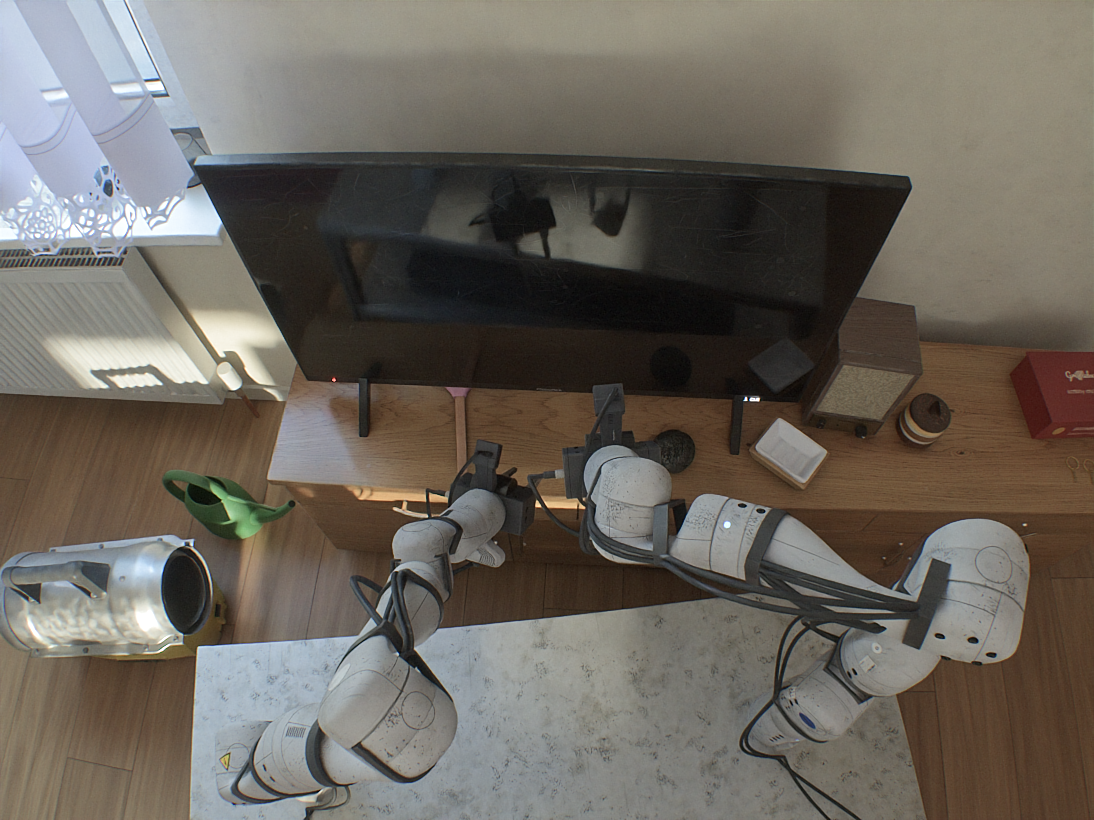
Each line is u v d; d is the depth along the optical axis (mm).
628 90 1114
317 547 1839
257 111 1177
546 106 1151
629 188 928
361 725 565
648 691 1199
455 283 1120
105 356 1717
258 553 1831
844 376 1245
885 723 1159
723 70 1068
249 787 783
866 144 1164
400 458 1387
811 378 1294
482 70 1096
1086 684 1615
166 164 1015
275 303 1188
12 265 1434
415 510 1489
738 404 1363
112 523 1871
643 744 1156
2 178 951
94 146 1006
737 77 1077
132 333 1622
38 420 2036
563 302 1146
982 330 1579
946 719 1597
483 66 1090
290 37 1049
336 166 920
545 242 1028
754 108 1124
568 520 1486
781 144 1183
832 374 1242
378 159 916
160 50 1174
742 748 1059
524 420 1424
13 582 1360
